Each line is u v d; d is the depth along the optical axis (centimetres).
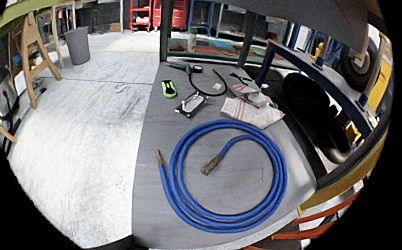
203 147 32.9
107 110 61.0
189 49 92.1
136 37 202.8
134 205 15.6
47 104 46.6
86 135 43.5
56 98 54.6
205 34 285.6
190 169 26.6
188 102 47.4
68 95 61.2
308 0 8.0
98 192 23.7
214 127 38.2
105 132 48.9
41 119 35.2
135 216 13.1
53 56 112.0
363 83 22.3
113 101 68.0
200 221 14.5
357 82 28.3
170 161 26.9
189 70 67.2
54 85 64.4
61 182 17.1
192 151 31.4
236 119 42.4
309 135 42.7
